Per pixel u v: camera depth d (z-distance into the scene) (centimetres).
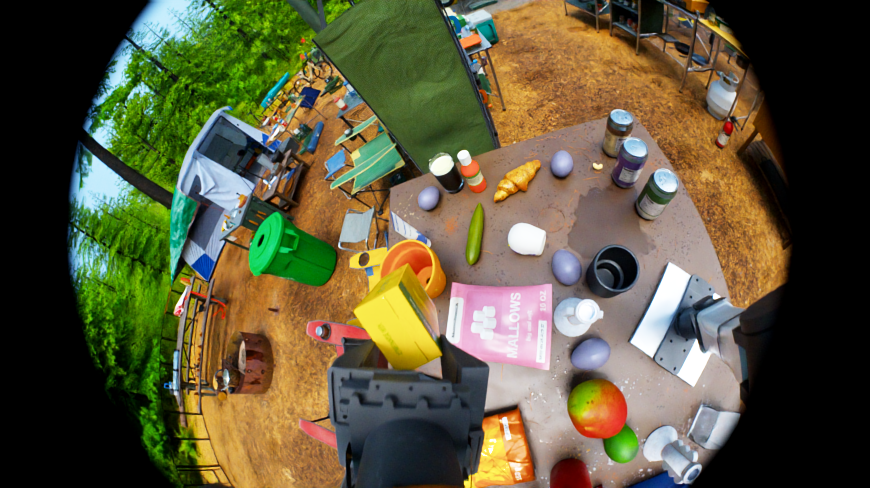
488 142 76.3
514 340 38.2
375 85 54.9
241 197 242.8
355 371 12.6
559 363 37.5
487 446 31.0
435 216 65.9
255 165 591.8
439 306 54.3
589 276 35.8
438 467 7.3
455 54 48.4
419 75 53.4
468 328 42.9
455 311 47.7
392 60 48.6
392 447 8.4
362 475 7.0
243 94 1007.6
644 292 34.4
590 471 24.0
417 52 47.3
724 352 9.3
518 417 33.9
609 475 21.5
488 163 65.0
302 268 187.0
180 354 223.7
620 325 34.7
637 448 19.0
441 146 77.0
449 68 51.8
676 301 29.2
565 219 48.6
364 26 39.7
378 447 8.6
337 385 12.3
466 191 64.5
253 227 240.8
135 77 466.2
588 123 54.6
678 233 34.0
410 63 49.8
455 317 46.9
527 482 28.3
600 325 36.7
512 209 55.9
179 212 347.6
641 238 38.4
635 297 35.1
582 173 50.5
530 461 27.9
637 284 35.8
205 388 247.5
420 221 67.7
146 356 363.7
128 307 533.7
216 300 317.9
